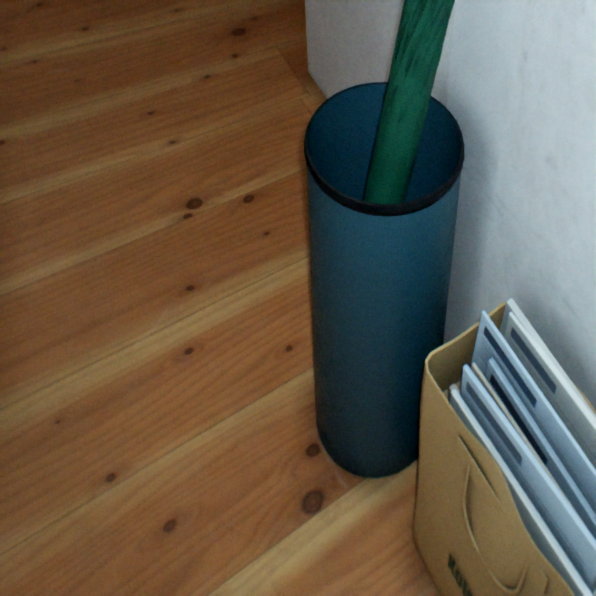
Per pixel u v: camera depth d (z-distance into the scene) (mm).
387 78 1385
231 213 1423
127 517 1037
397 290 879
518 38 802
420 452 912
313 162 919
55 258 1318
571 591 690
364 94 952
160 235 1372
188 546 1017
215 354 1213
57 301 1259
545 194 833
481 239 989
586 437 759
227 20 1860
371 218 811
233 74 1716
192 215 1411
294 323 1266
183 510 1047
